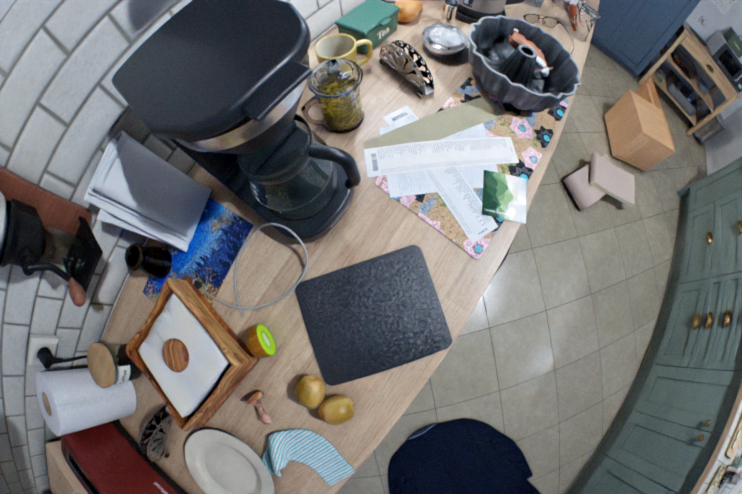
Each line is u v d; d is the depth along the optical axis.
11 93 0.087
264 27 0.188
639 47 1.412
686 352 0.853
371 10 0.525
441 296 0.463
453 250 0.479
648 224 1.410
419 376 0.434
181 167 0.491
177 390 0.385
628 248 1.377
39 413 0.220
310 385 0.393
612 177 1.331
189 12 0.207
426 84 0.542
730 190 0.837
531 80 0.536
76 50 0.159
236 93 0.171
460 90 0.552
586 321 1.293
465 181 0.503
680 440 0.565
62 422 0.190
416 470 1.135
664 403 0.821
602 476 0.872
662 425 0.737
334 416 0.378
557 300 1.325
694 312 0.926
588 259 1.369
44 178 0.205
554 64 0.526
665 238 1.386
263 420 0.392
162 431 0.388
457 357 1.278
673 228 1.401
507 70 0.524
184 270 0.475
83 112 0.228
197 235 0.489
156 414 0.369
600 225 1.411
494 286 1.349
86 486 0.186
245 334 0.450
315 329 0.450
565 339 1.277
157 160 0.366
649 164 1.383
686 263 1.146
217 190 0.510
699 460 0.371
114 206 0.324
